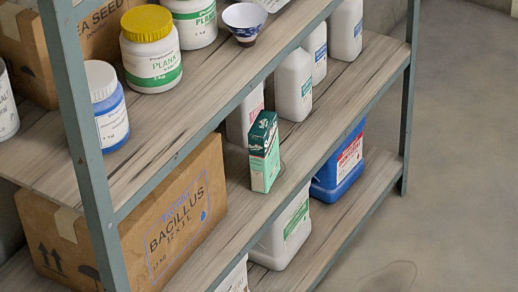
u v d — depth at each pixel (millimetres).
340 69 2596
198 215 2093
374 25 3509
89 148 1528
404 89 2784
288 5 2085
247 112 2300
